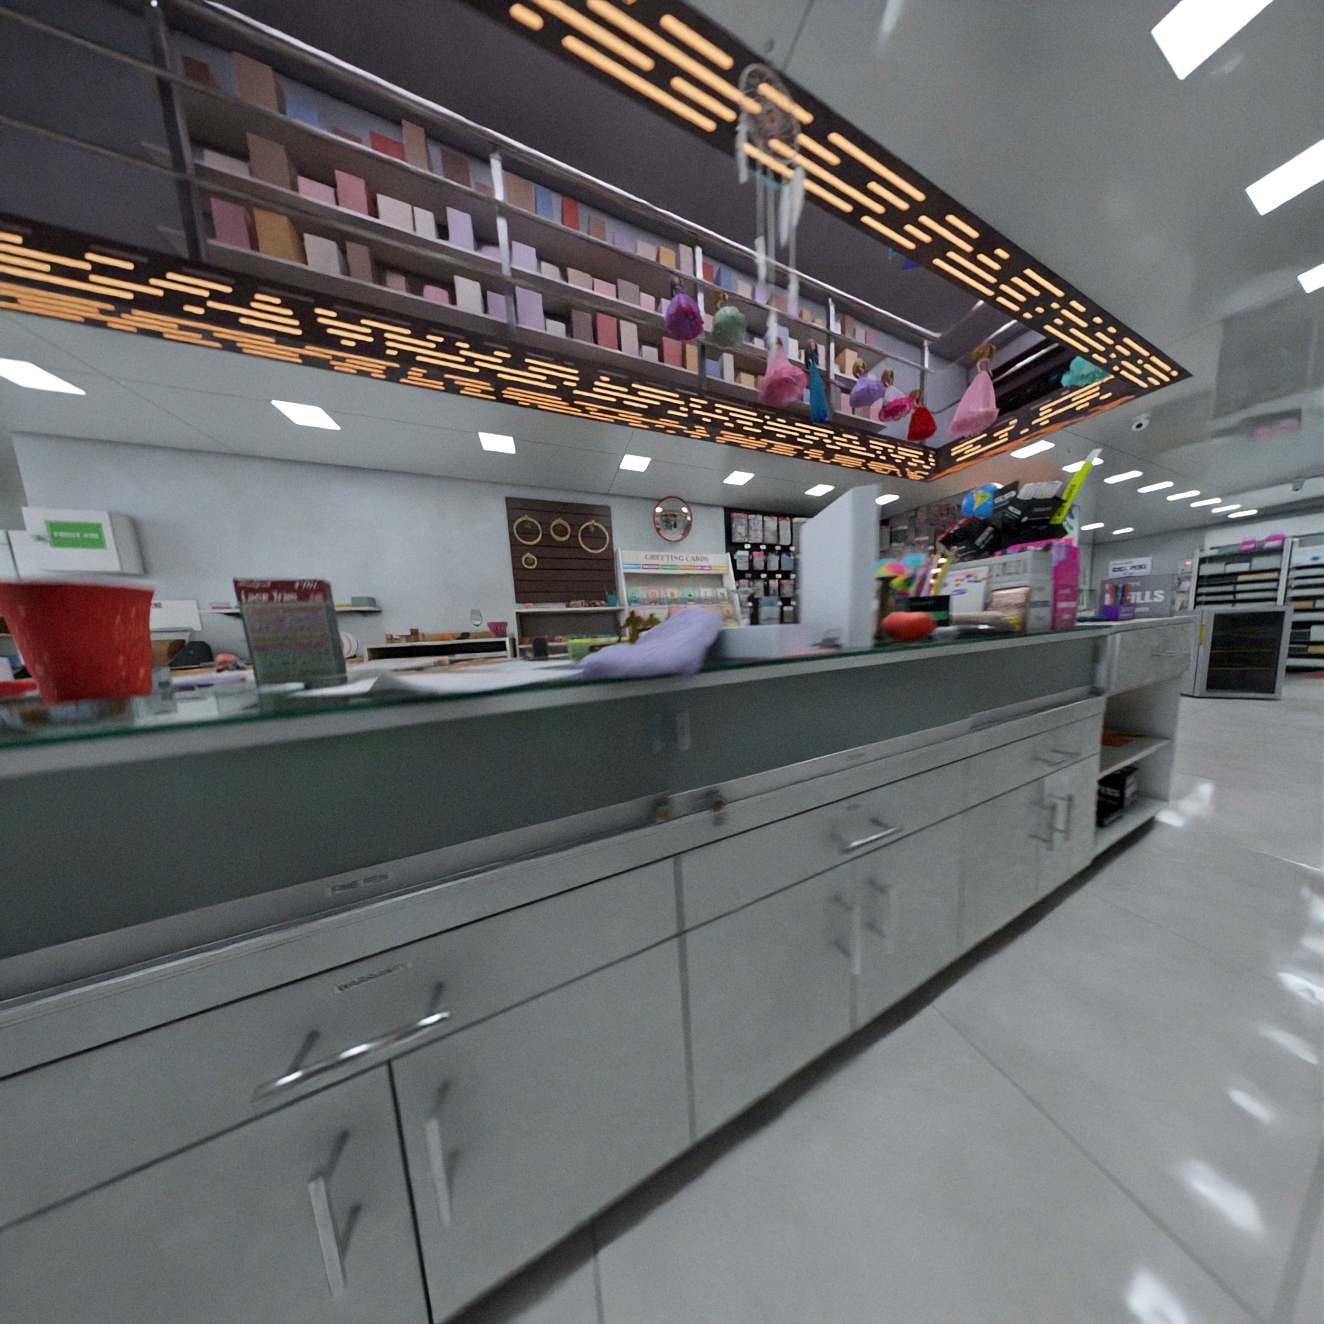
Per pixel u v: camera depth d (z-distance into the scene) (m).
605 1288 0.457
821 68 0.759
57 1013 0.267
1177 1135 0.562
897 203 1.014
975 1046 0.692
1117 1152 0.548
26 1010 0.261
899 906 0.689
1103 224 1.098
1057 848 0.961
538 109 2.247
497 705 0.372
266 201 1.312
